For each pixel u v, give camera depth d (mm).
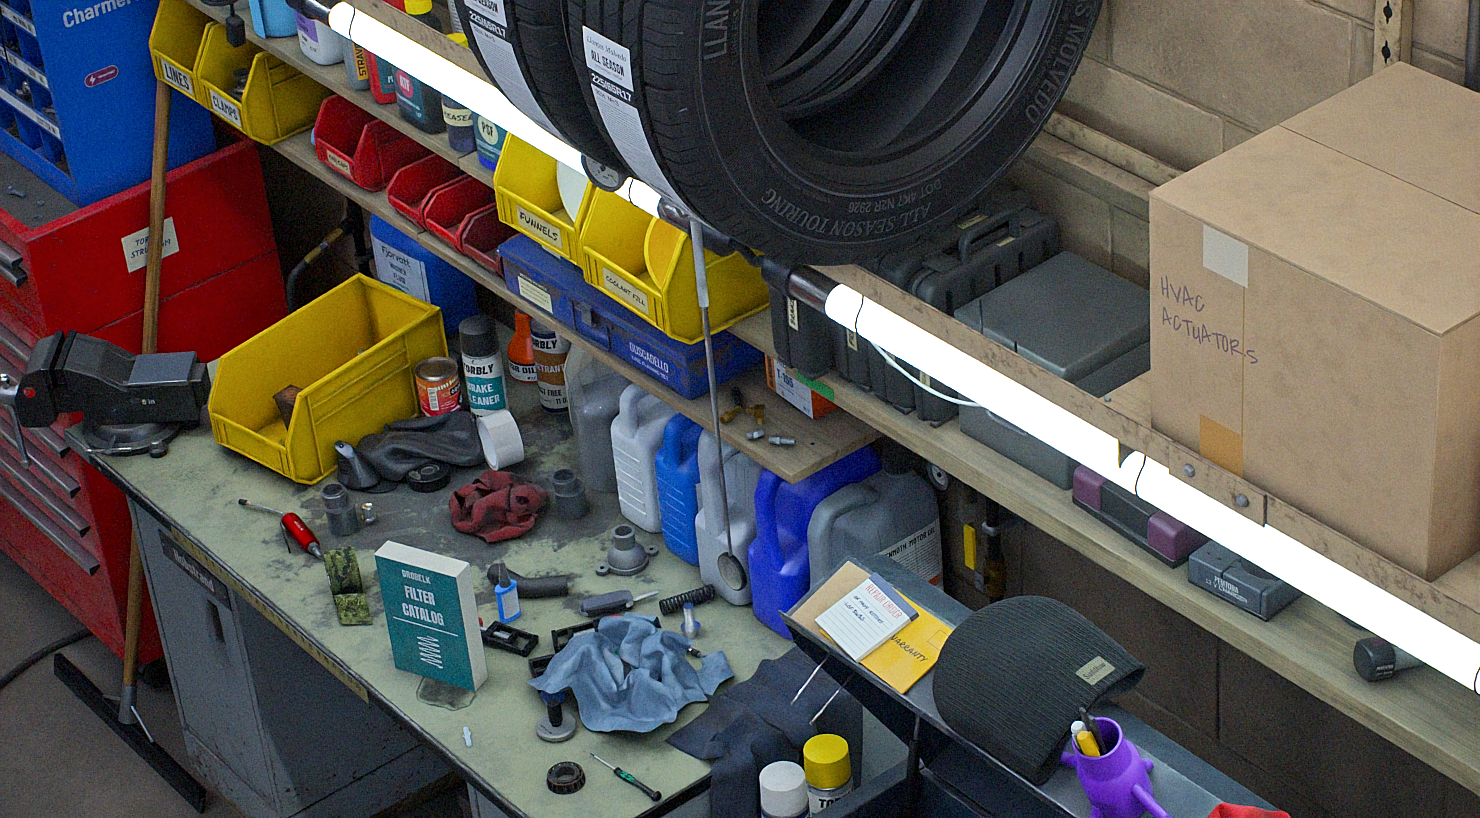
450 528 5044
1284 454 3234
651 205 4059
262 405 5307
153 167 5640
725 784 4482
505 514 5032
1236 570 3701
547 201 4607
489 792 4495
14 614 6545
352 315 5406
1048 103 3786
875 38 3912
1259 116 3722
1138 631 4390
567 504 5017
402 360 5257
